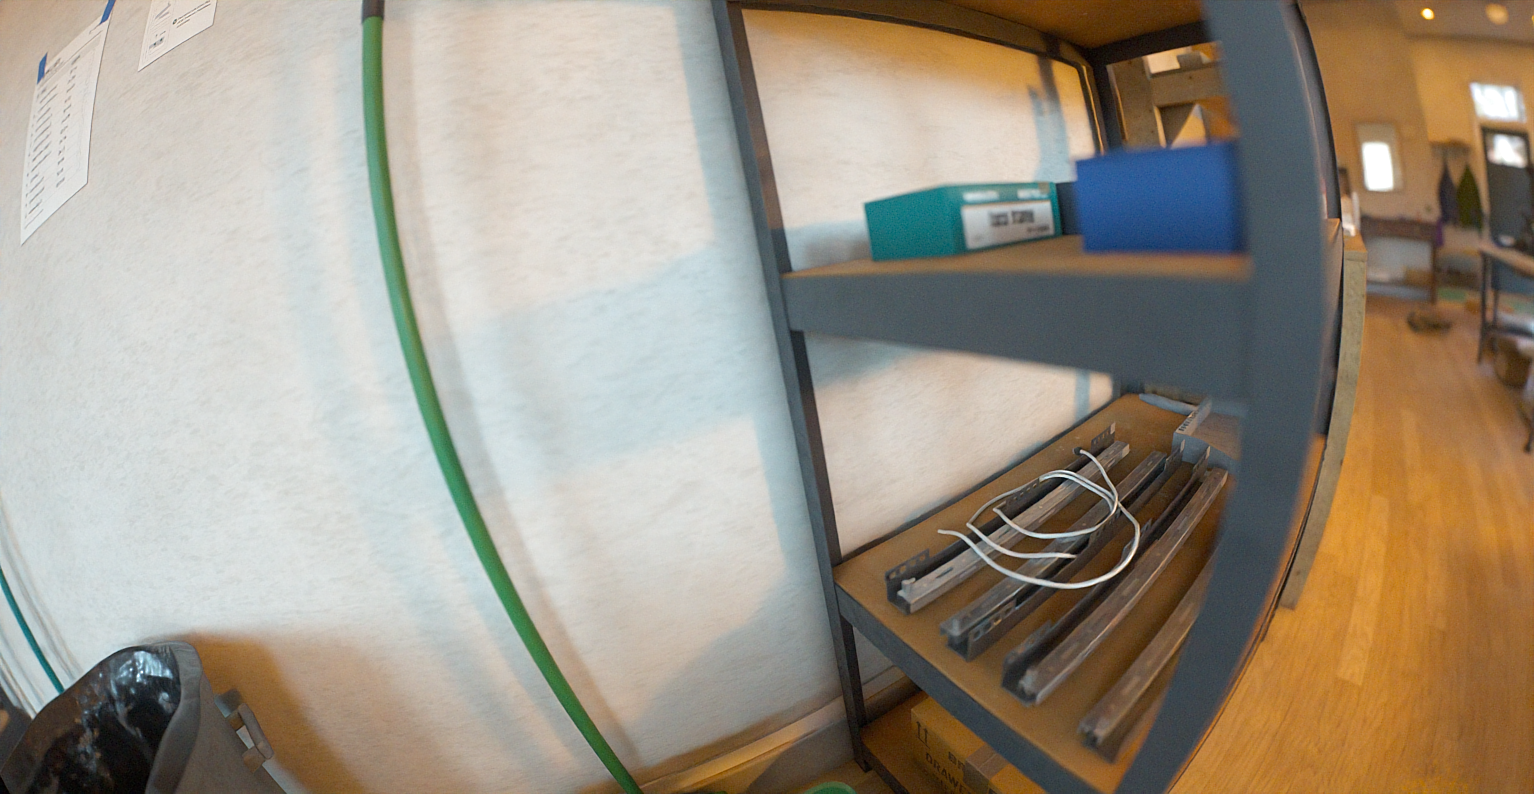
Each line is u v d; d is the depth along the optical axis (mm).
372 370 392
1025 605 461
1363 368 1469
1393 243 2169
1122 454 704
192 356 278
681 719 609
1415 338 1457
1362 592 560
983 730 378
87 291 166
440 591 446
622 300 501
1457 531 420
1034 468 775
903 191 637
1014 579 502
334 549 383
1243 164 123
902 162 630
